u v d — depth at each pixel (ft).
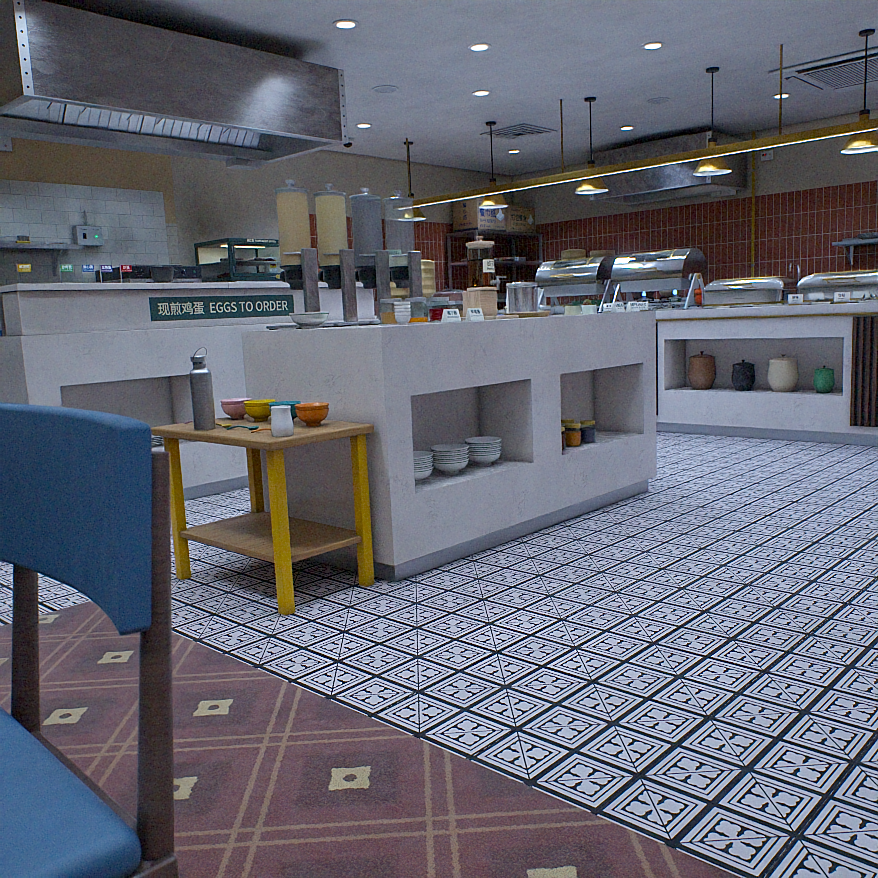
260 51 15.188
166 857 2.581
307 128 16.057
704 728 6.001
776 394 17.923
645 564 9.841
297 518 10.373
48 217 20.549
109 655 7.846
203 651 7.838
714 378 19.409
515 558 10.316
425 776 5.545
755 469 15.025
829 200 25.479
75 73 12.844
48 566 3.064
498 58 17.762
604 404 13.706
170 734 2.590
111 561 2.513
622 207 30.219
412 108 21.727
